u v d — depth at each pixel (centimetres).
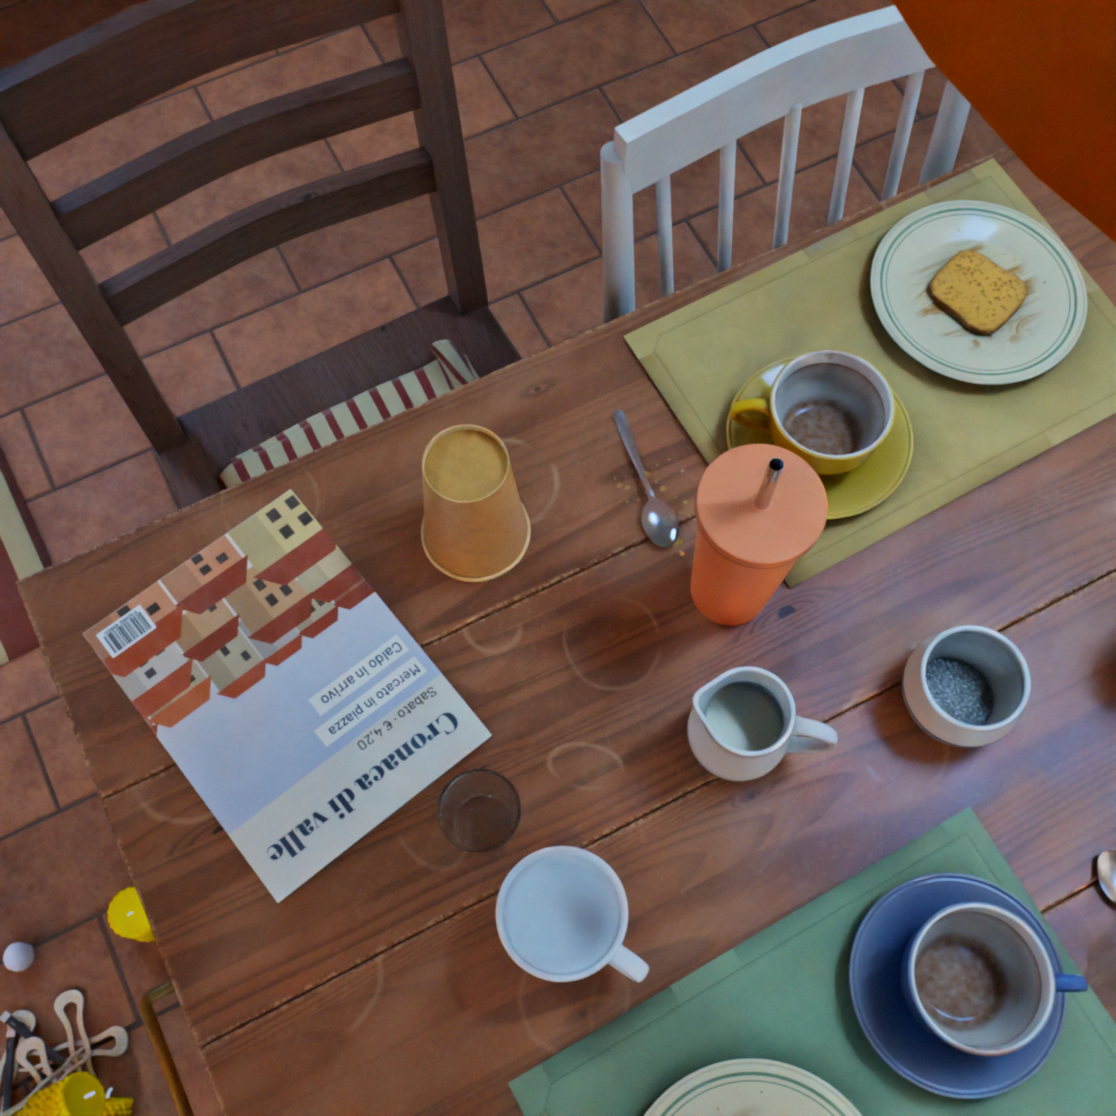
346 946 95.3
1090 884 98.9
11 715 177.1
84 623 103.9
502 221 207.8
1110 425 112.2
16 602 182.3
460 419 111.2
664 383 112.4
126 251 204.3
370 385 145.4
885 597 106.0
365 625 103.9
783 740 91.6
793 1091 90.4
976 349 113.1
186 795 99.1
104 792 99.0
